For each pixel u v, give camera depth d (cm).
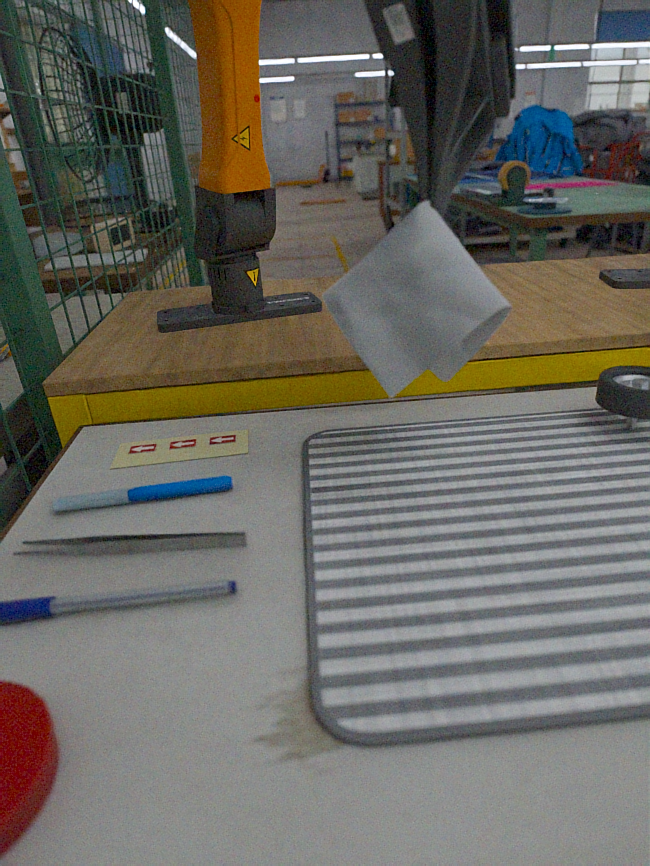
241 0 49.9
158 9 131.4
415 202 363.5
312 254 545.7
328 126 1412.7
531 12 1322.6
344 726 23.6
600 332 56.2
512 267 84.4
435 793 21.3
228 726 24.3
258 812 21.0
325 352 55.4
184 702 25.5
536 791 21.1
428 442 44.8
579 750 22.4
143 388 53.9
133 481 42.9
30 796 20.6
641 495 36.8
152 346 60.3
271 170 1452.4
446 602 29.5
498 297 30.5
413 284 31.7
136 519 38.4
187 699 25.6
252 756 23.0
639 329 56.4
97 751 23.5
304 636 28.6
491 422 47.2
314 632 28.2
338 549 33.8
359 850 19.7
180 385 54.6
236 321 66.2
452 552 33.0
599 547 32.6
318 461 43.2
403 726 23.4
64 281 116.6
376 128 1389.8
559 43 928.3
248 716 24.7
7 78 220.5
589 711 23.5
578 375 57.4
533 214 173.8
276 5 1286.7
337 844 19.9
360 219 757.0
